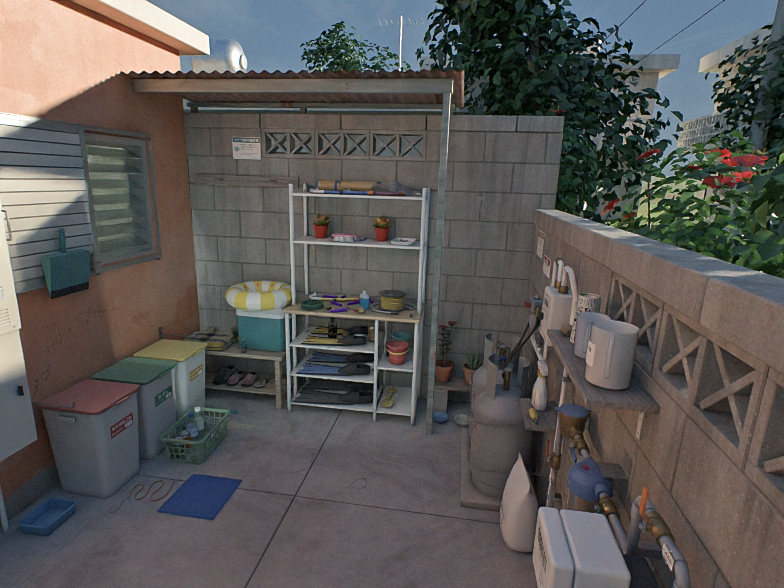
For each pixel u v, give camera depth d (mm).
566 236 2124
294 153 3357
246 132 3340
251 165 3391
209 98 3319
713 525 847
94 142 2635
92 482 2378
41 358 2345
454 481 2619
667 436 1048
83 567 1979
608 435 1435
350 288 3493
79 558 2024
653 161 2348
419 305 3113
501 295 3329
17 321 1950
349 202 3341
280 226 3466
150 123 3033
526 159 3084
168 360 2879
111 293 2790
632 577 936
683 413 987
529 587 1946
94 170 2611
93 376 2624
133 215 2949
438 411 3386
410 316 3038
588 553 897
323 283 3518
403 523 2287
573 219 2273
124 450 2469
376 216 3338
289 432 3071
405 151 3209
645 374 1190
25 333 2249
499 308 3349
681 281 999
